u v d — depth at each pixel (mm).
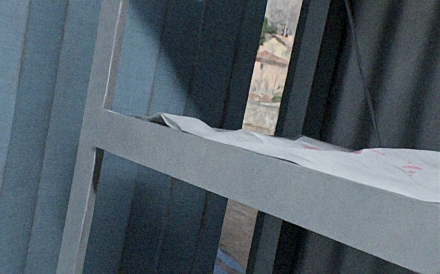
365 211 335
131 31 765
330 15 872
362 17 877
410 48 825
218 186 427
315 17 823
